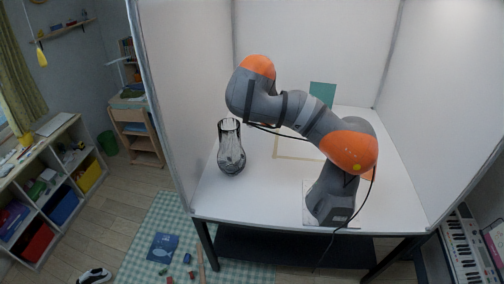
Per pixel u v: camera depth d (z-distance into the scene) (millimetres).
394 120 1326
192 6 795
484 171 556
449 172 759
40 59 310
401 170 1127
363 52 1415
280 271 1486
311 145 1319
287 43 1485
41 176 1578
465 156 669
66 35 1763
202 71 1012
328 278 1416
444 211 734
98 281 1315
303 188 1050
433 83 903
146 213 1882
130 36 2145
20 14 1222
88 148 1968
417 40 1024
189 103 906
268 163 1207
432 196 857
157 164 2316
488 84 550
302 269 1489
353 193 821
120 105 2080
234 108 699
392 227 856
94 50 2192
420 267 1182
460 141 705
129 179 2204
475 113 622
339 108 1663
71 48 1867
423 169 961
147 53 532
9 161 1249
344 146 651
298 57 1535
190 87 897
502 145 483
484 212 907
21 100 1385
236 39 1524
